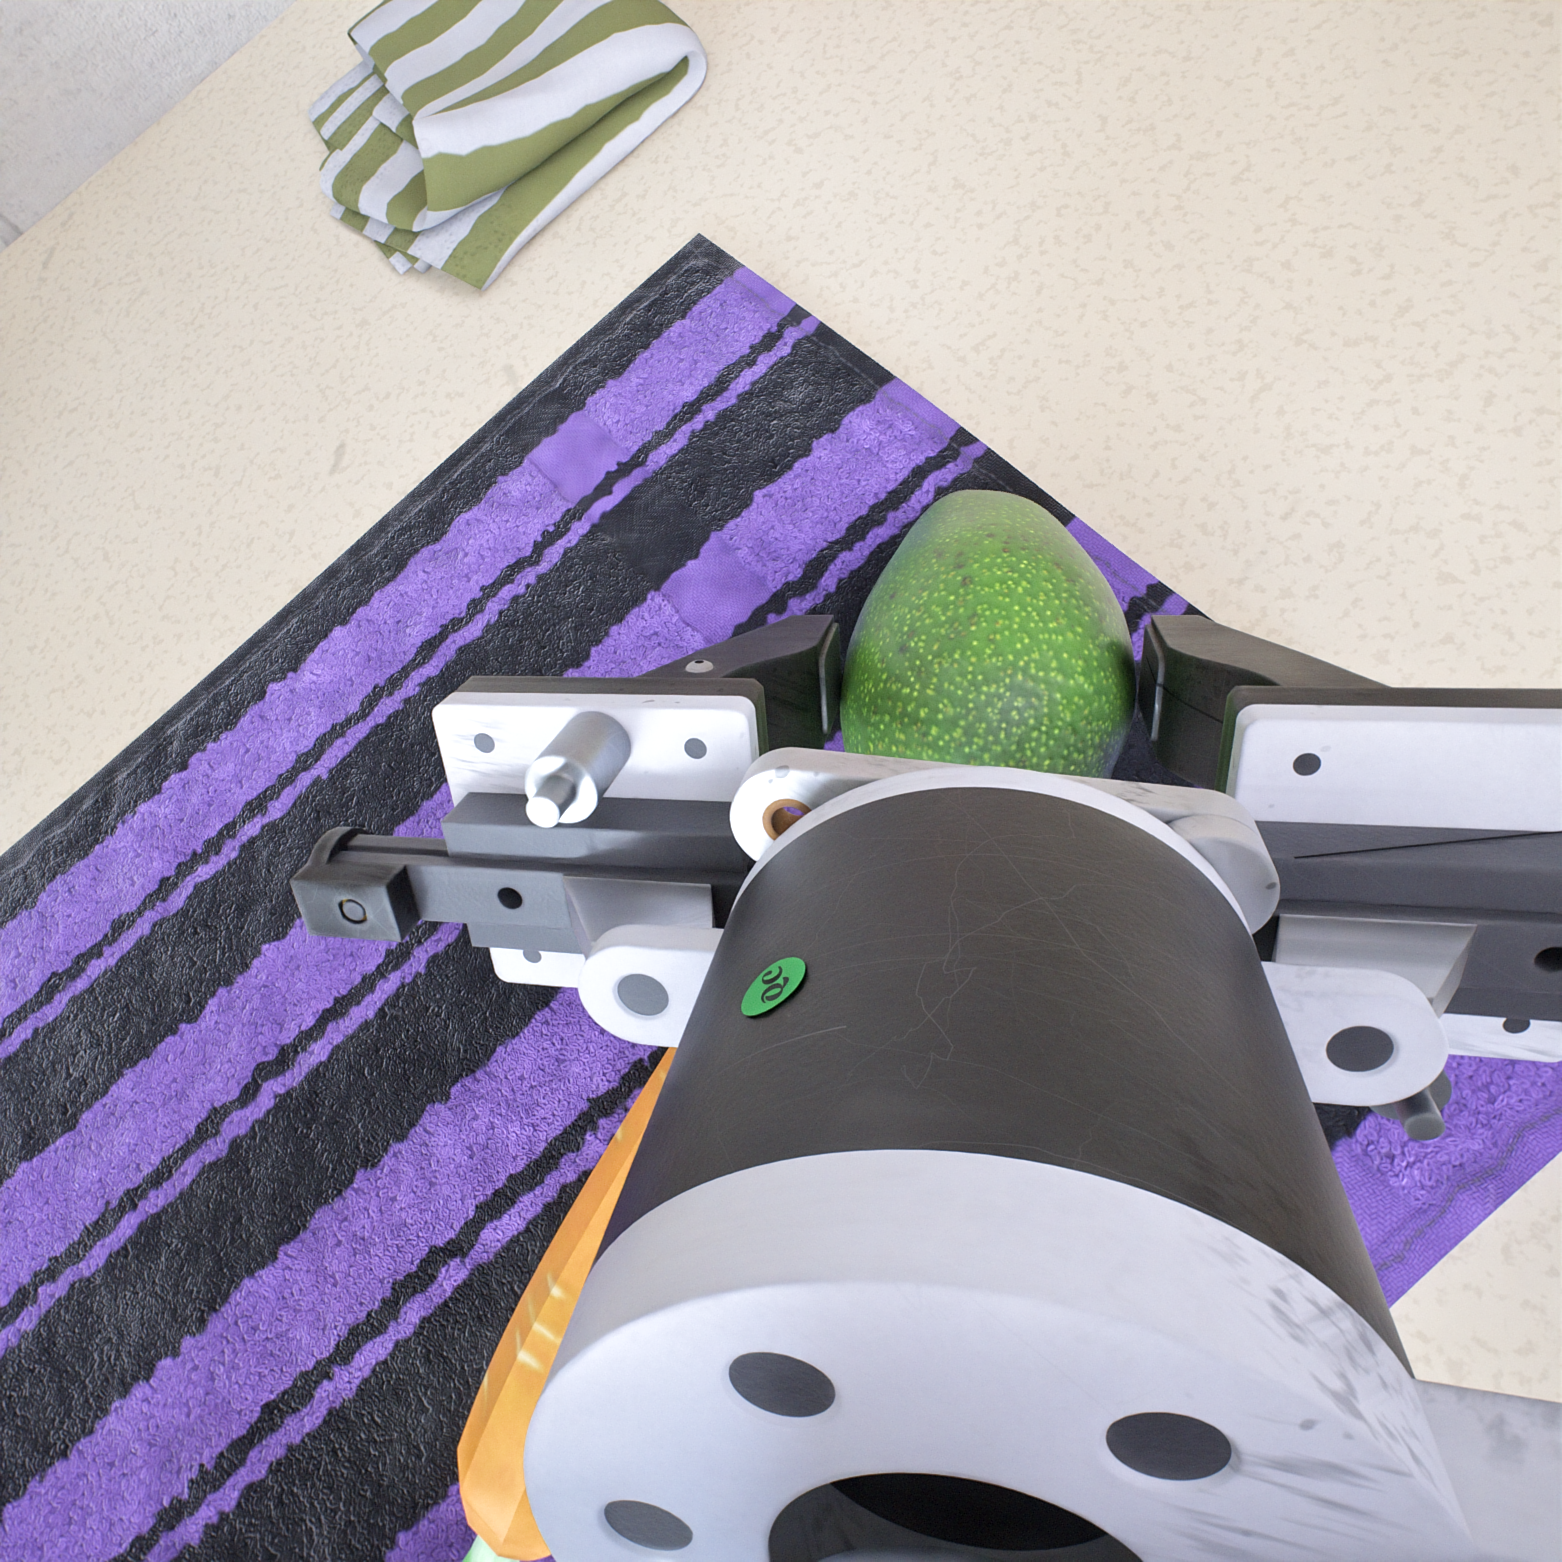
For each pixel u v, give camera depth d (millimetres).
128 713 298
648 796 130
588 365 292
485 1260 215
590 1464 61
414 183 326
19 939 275
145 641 306
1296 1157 62
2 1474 227
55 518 335
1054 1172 53
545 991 232
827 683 181
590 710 126
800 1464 57
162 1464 219
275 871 262
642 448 277
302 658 283
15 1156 253
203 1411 220
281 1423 215
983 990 66
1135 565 230
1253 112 268
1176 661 162
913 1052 62
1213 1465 50
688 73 317
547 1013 230
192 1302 229
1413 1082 96
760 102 316
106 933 269
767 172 305
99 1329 232
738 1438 57
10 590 329
